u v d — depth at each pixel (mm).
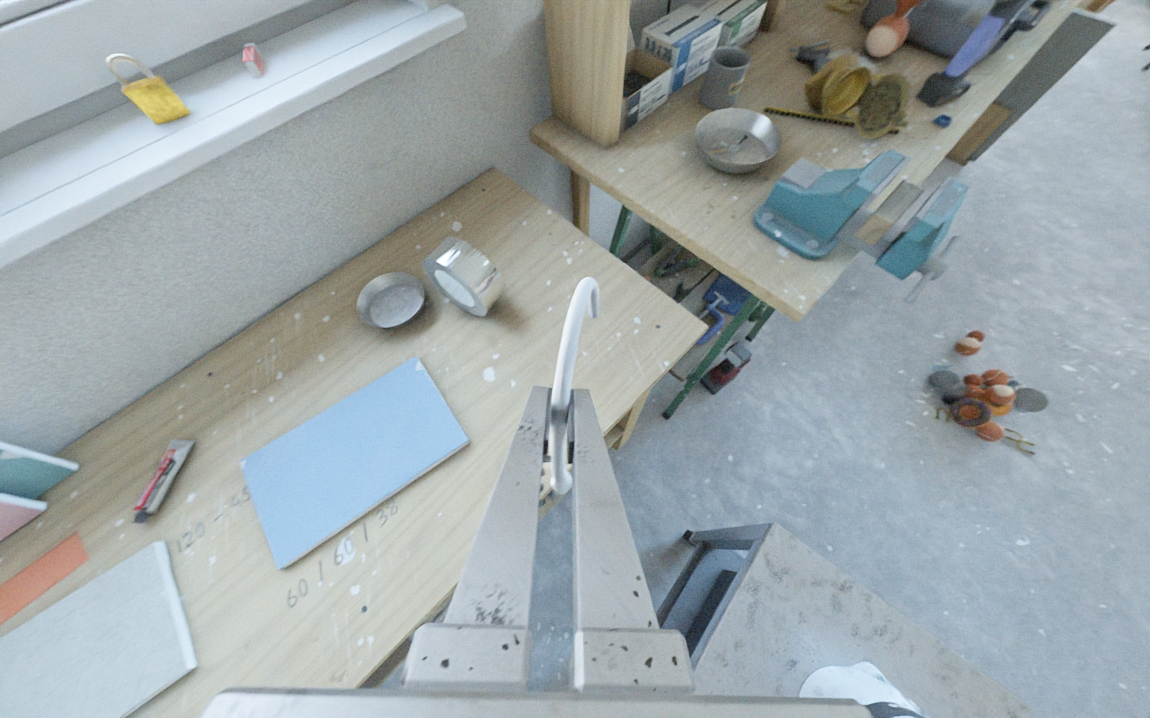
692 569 1024
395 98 610
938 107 781
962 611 1148
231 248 581
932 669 603
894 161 537
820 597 645
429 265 597
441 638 79
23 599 499
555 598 1180
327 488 538
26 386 514
